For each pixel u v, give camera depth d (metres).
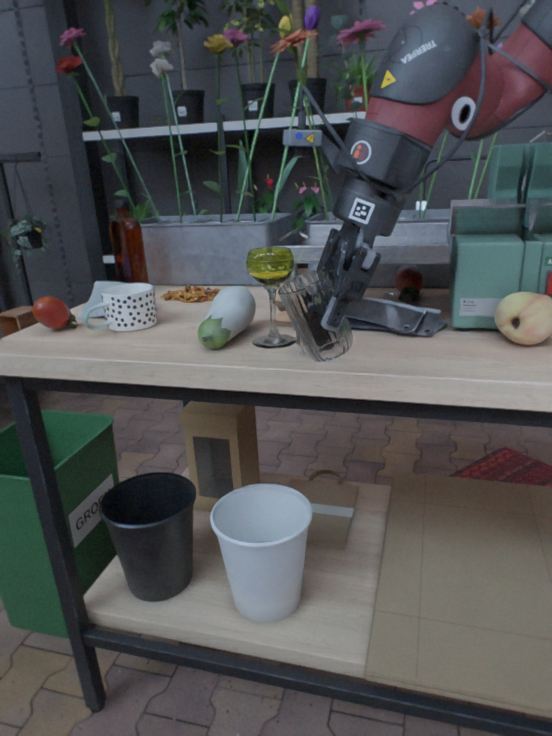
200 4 2.871
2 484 1.290
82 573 1.444
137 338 0.952
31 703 1.294
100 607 1.195
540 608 1.102
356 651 1.056
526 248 0.818
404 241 1.029
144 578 1.167
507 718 0.958
